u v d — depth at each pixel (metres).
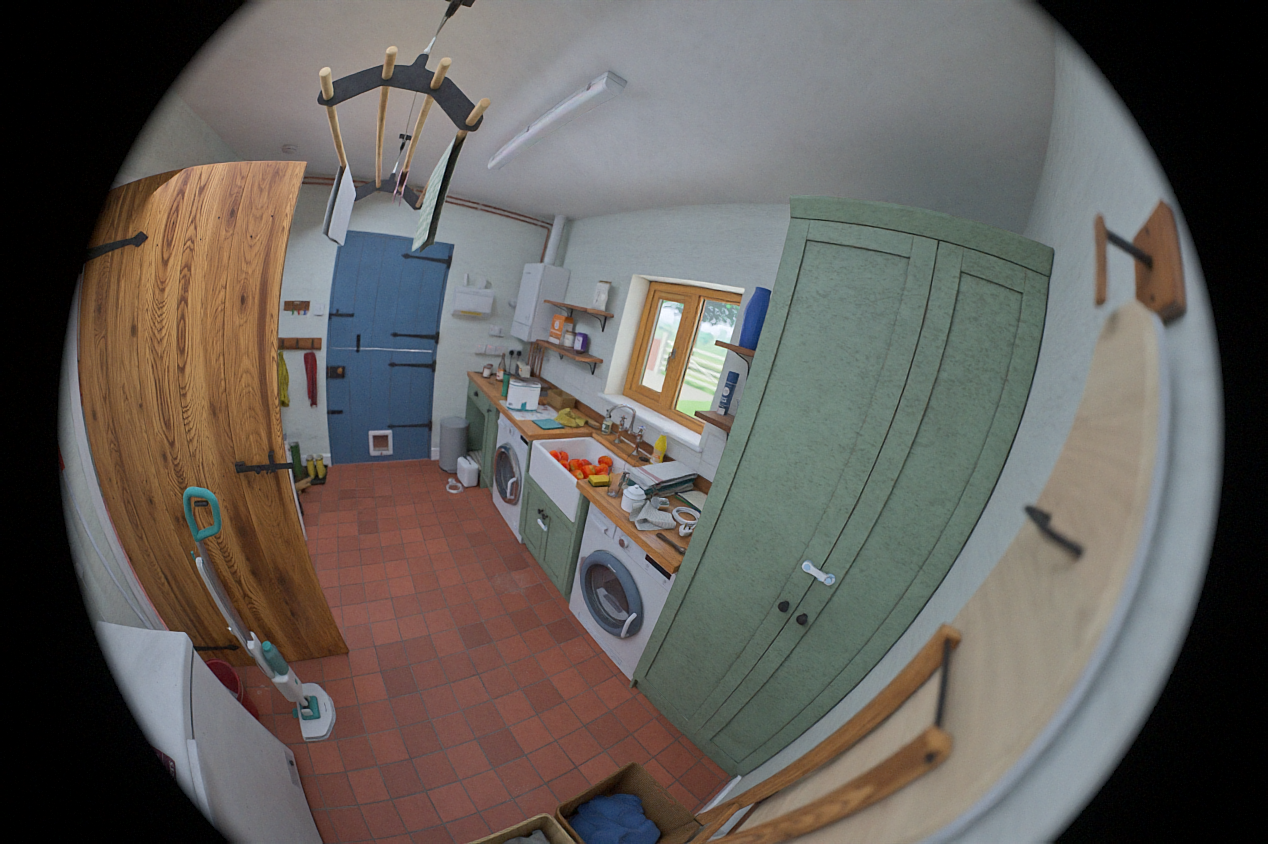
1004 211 0.553
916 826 0.069
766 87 0.618
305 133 0.755
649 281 2.314
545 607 1.851
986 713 0.106
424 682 1.128
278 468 0.703
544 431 2.074
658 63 0.621
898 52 0.283
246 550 0.647
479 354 2.986
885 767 0.145
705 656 1.106
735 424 1.008
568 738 1.115
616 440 2.204
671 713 1.226
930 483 0.617
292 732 0.525
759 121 0.803
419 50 0.478
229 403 0.538
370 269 2.020
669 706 1.234
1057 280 0.302
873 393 0.719
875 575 0.705
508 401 2.246
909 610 0.621
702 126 0.934
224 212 0.322
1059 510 0.147
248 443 0.617
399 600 1.501
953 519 0.565
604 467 1.999
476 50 0.546
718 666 1.062
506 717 1.127
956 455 0.570
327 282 1.809
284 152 0.809
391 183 1.206
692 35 0.476
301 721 0.591
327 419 2.183
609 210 2.272
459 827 0.560
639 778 0.761
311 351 1.909
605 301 2.286
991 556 0.366
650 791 0.725
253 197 0.380
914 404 0.639
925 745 0.126
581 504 1.628
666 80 0.701
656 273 2.041
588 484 1.594
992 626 0.183
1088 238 0.148
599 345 2.484
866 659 0.685
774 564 0.923
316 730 0.605
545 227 2.835
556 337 2.674
